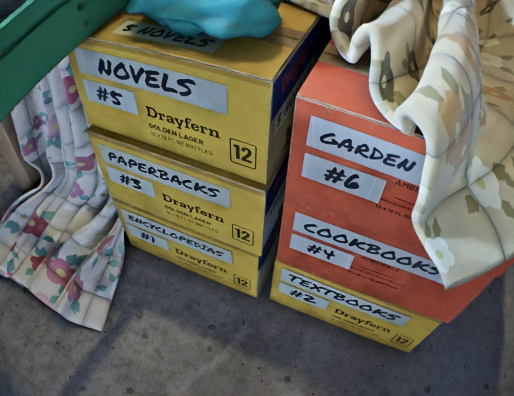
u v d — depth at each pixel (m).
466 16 0.406
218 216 0.743
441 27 0.418
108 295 0.926
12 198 1.104
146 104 0.613
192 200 0.739
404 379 0.829
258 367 0.850
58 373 0.812
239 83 0.508
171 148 0.671
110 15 0.566
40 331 0.869
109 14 0.563
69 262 0.940
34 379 0.794
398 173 0.489
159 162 0.691
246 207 0.685
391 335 0.834
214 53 0.515
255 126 0.554
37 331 0.868
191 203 0.748
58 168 1.022
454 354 0.859
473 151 0.405
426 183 0.366
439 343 0.878
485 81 0.475
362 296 0.761
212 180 0.667
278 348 0.877
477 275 0.433
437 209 0.426
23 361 0.817
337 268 0.719
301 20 0.575
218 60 0.506
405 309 0.731
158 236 0.913
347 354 0.869
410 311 0.729
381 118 0.447
